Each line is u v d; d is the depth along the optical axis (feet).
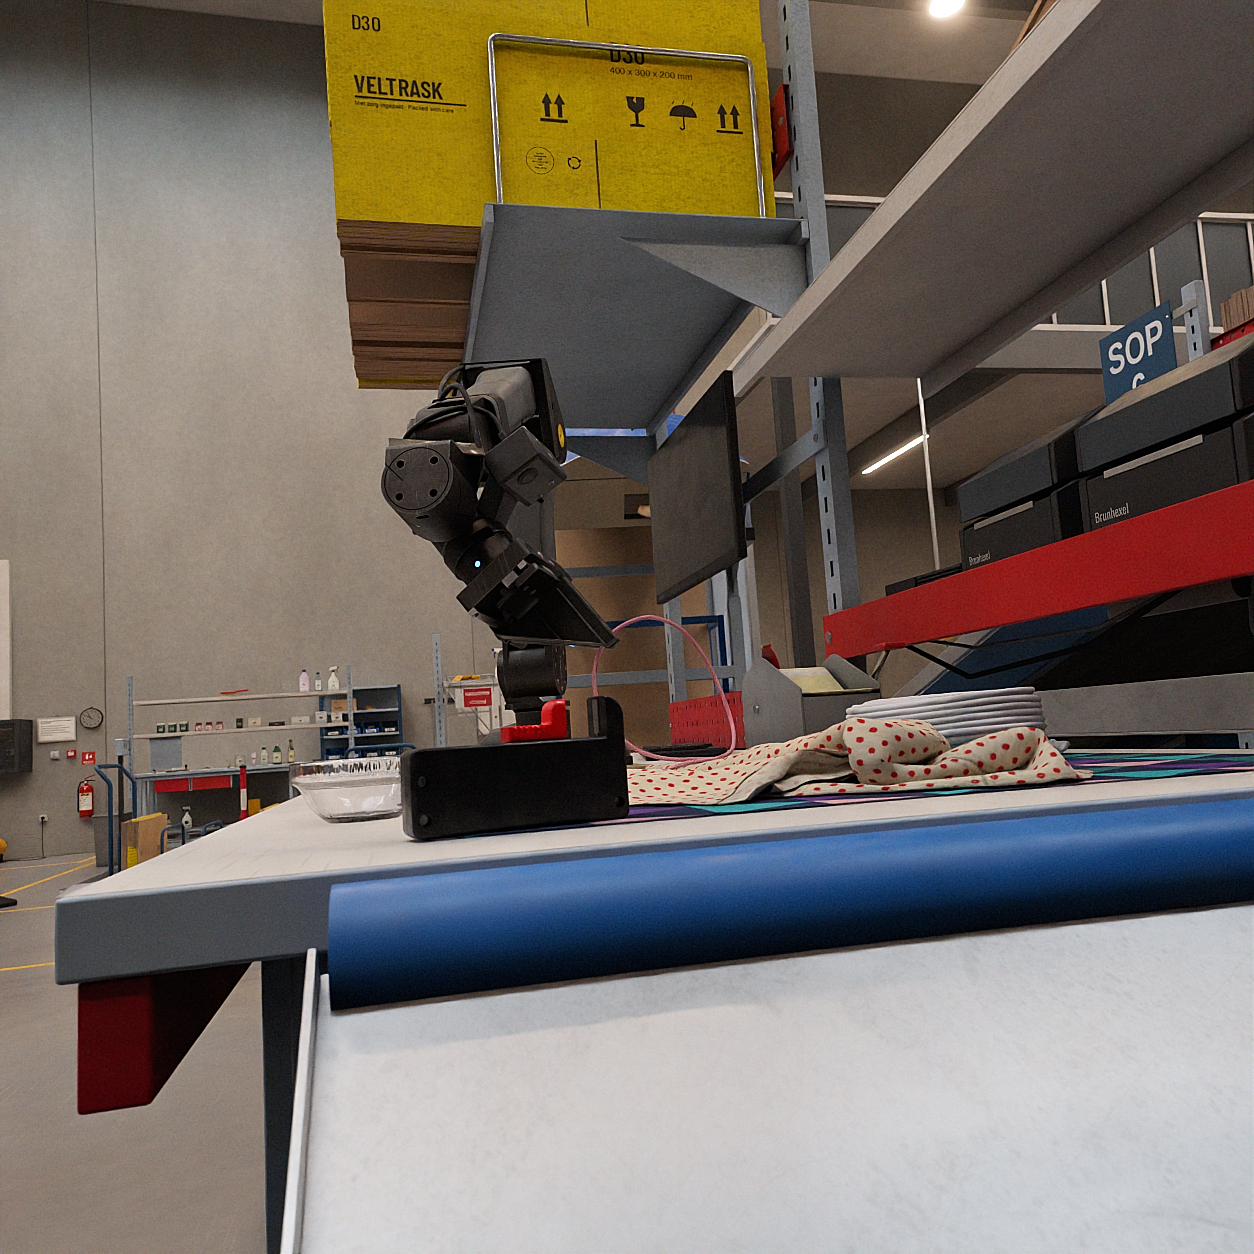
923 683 7.417
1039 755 1.827
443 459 2.588
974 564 4.066
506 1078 0.996
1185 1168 0.963
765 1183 0.917
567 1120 0.959
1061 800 1.491
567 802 1.596
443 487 2.565
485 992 1.091
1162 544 2.795
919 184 3.145
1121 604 5.108
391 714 42.958
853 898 1.187
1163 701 2.900
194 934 1.181
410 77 4.955
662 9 5.302
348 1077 0.987
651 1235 0.868
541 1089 0.988
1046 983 1.159
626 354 6.684
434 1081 0.988
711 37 5.347
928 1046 1.067
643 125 5.202
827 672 4.377
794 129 5.318
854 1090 1.011
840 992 1.124
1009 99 2.692
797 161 5.300
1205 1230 0.910
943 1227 0.893
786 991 1.120
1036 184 3.331
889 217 3.335
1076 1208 0.918
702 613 14.228
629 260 5.376
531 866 1.182
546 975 1.105
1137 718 3.004
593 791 1.616
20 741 38.670
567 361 6.736
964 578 3.755
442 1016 1.059
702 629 14.180
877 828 1.384
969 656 6.702
